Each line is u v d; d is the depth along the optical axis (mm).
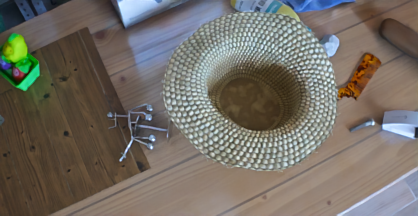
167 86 918
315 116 898
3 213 910
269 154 865
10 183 935
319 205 923
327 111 907
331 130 888
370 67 1043
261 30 968
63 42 1065
